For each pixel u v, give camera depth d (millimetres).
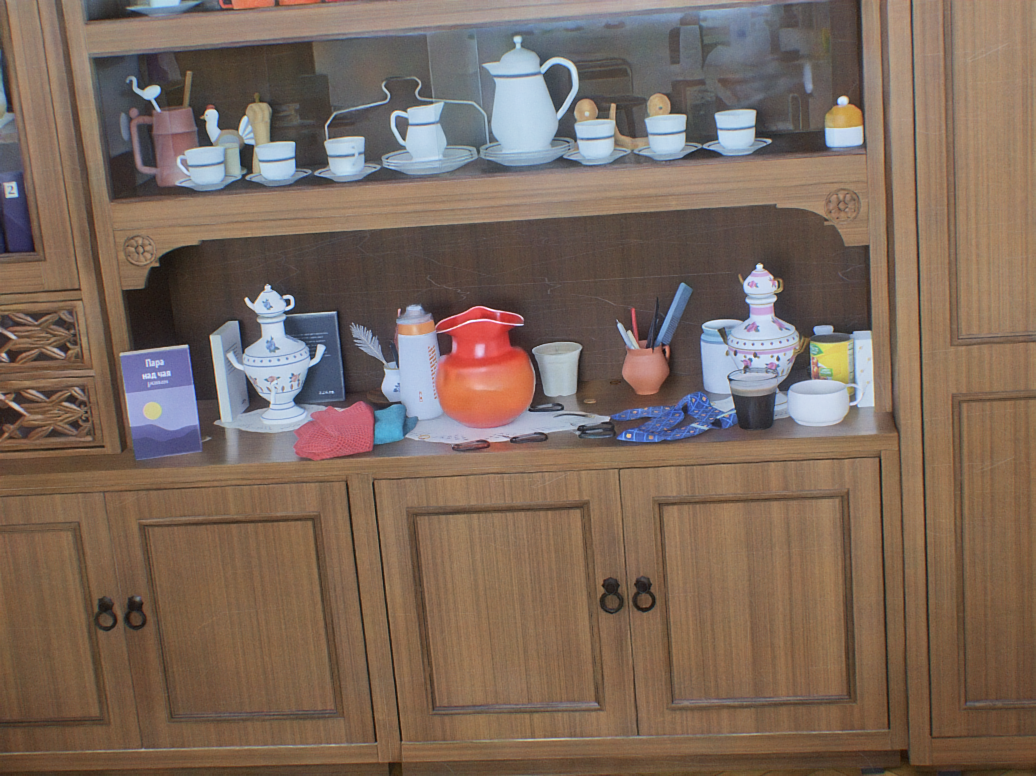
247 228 3220
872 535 3116
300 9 3102
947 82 2874
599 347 3519
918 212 2940
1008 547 3075
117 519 3265
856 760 3262
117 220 3239
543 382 3458
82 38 3157
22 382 3311
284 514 3221
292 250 3534
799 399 3122
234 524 3242
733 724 3240
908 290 2975
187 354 3249
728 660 3208
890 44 2873
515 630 3238
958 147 2905
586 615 3215
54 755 3409
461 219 3173
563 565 3194
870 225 3093
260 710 3337
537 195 3143
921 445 3043
